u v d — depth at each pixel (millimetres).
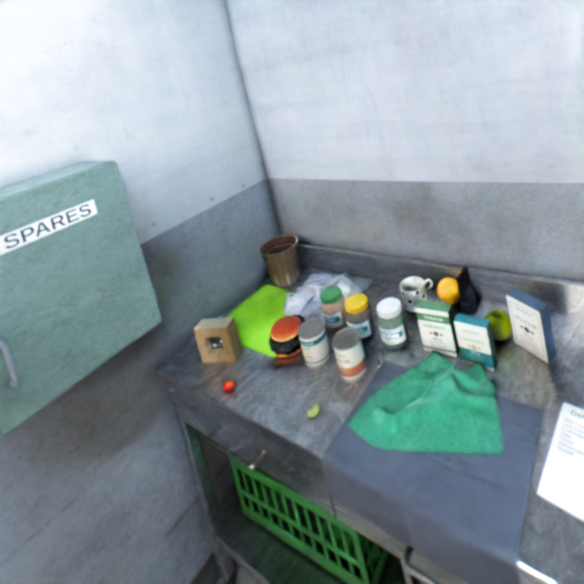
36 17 1178
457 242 1362
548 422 883
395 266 1488
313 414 1014
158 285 1371
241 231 1676
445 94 1282
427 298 1382
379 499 820
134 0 1423
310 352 1168
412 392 1024
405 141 1395
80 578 1108
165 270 1397
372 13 1365
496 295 1290
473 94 1233
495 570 691
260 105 1750
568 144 1115
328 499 955
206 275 1522
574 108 1089
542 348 1032
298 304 1455
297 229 1780
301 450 947
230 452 1087
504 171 1228
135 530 1232
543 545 687
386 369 1116
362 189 1537
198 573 1369
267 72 1688
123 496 1216
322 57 1516
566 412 893
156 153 1424
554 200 1163
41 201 967
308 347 1167
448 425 920
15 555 1007
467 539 717
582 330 1108
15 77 1121
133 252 1124
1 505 1001
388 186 1469
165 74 1487
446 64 1261
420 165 1382
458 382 1013
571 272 1177
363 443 921
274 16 1605
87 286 1024
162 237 1403
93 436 1172
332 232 1668
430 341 1138
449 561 746
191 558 1357
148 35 1451
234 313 1516
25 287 925
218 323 1283
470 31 1200
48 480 1080
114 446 1211
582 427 856
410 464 856
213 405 1141
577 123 1092
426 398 987
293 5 1542
